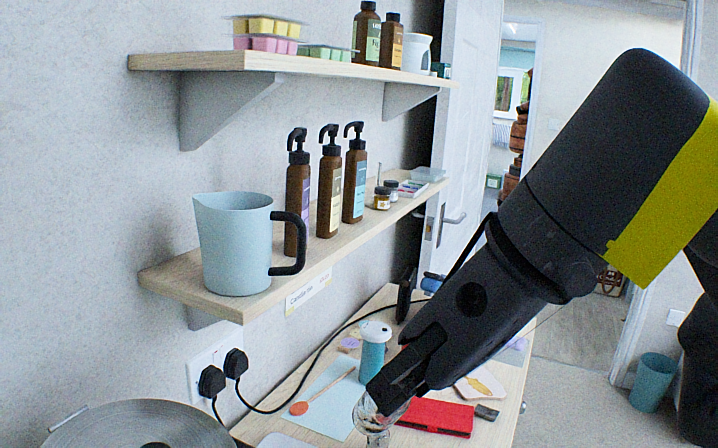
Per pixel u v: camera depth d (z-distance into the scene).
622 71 0.208
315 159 0.977
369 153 1.239
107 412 0.405
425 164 1.769
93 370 0.536
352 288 1.310
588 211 0.224
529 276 0.257
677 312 1.976
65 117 0.446
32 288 0.443
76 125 0.461
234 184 0.746
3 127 0.382
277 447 0.766
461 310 0.274
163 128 0.583
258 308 0.537
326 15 0.899
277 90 0.802
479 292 0.269
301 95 0.877
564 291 0.259
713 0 1.581
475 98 1.705
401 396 0.339
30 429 0.451
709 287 0.313
